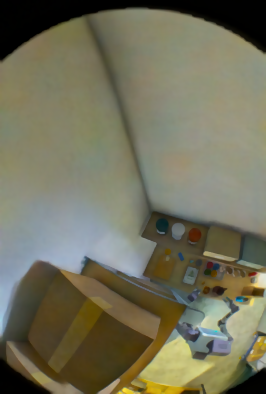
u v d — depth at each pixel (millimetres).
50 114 215
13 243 217
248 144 304
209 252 694
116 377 93
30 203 255
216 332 616
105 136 427
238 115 246
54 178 306
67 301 228
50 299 233
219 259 732
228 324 1225
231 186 505
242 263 626
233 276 1159
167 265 1447
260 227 568
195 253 808
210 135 376
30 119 174
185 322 1380
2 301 148
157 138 507
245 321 1095
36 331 167
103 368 113
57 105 218
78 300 228
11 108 111
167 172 656
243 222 636
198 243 840
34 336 153
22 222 240
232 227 735
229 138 338
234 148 357
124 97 382
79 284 277
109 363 124
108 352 145
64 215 371
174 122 406
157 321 270
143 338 161
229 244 670
